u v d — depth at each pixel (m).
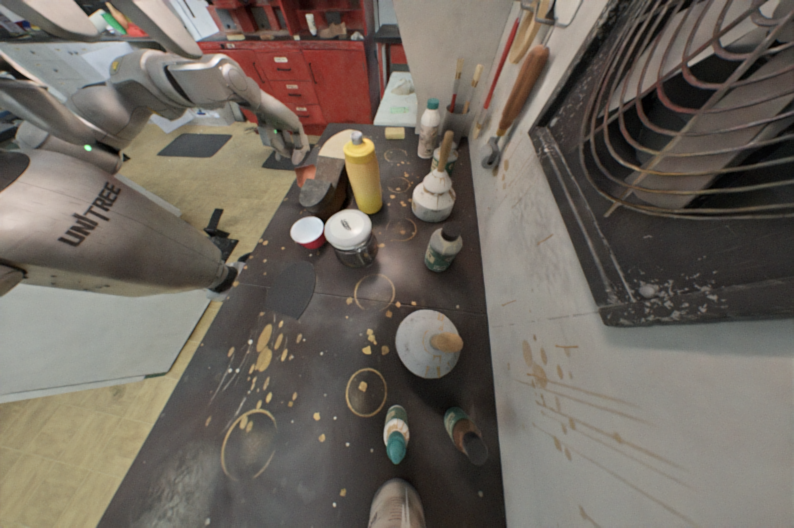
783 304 0.068
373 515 0.204
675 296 0.097
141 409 0.987
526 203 0.263
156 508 0.231
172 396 0.290
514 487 0.217
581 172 0.178
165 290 0.358
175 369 1.080
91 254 0.255
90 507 0.811
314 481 0.243
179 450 0.259
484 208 0.419
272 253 0.419
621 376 0.127
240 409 0.282
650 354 0.114
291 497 0.236
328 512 0.229
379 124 0.708
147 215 0.321
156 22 0.094
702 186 0.105
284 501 0.234
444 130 0.554
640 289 0.120
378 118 0.710
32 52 1.875
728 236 0.089
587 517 0.136
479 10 0.389
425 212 0.428
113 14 1.734
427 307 0.357
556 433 0.172
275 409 0.281
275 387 0.295
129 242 0.291
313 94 1.838
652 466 0.106
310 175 0.456
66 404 1.000
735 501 0.079
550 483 0.171
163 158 2.139
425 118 0.480
